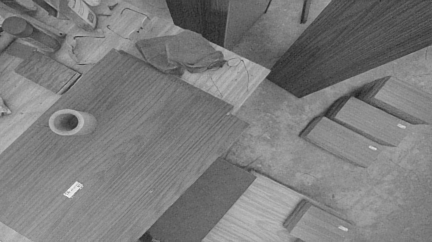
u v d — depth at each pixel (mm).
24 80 492
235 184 955
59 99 452
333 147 1110
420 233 1166
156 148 445
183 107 452
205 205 948
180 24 972
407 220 1171
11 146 445
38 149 444
